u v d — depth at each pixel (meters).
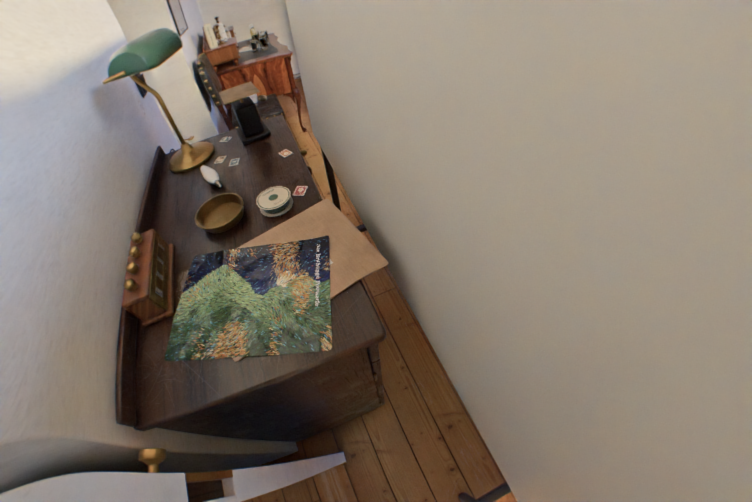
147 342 0.400
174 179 0.676
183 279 0.473
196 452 0.475
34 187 0.280
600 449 0.173
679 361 0.105
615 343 0.144
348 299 0.431
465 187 0.245
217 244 0.520
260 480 0.341
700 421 0.098
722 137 0.069
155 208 0.608
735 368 0.082
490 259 0.247
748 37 0.059
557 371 0.204
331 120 0.660
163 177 0.689
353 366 0.491
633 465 0.142
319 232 0.514
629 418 0.142
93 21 0.485
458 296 0.339
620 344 0.141
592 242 0.142
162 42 0.471
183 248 0.520
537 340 0.218
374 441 1.092
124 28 1.134
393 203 0.448
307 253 0.486
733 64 0.062
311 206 0.566
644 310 0.121
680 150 0.083
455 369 0.441
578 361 0.179
